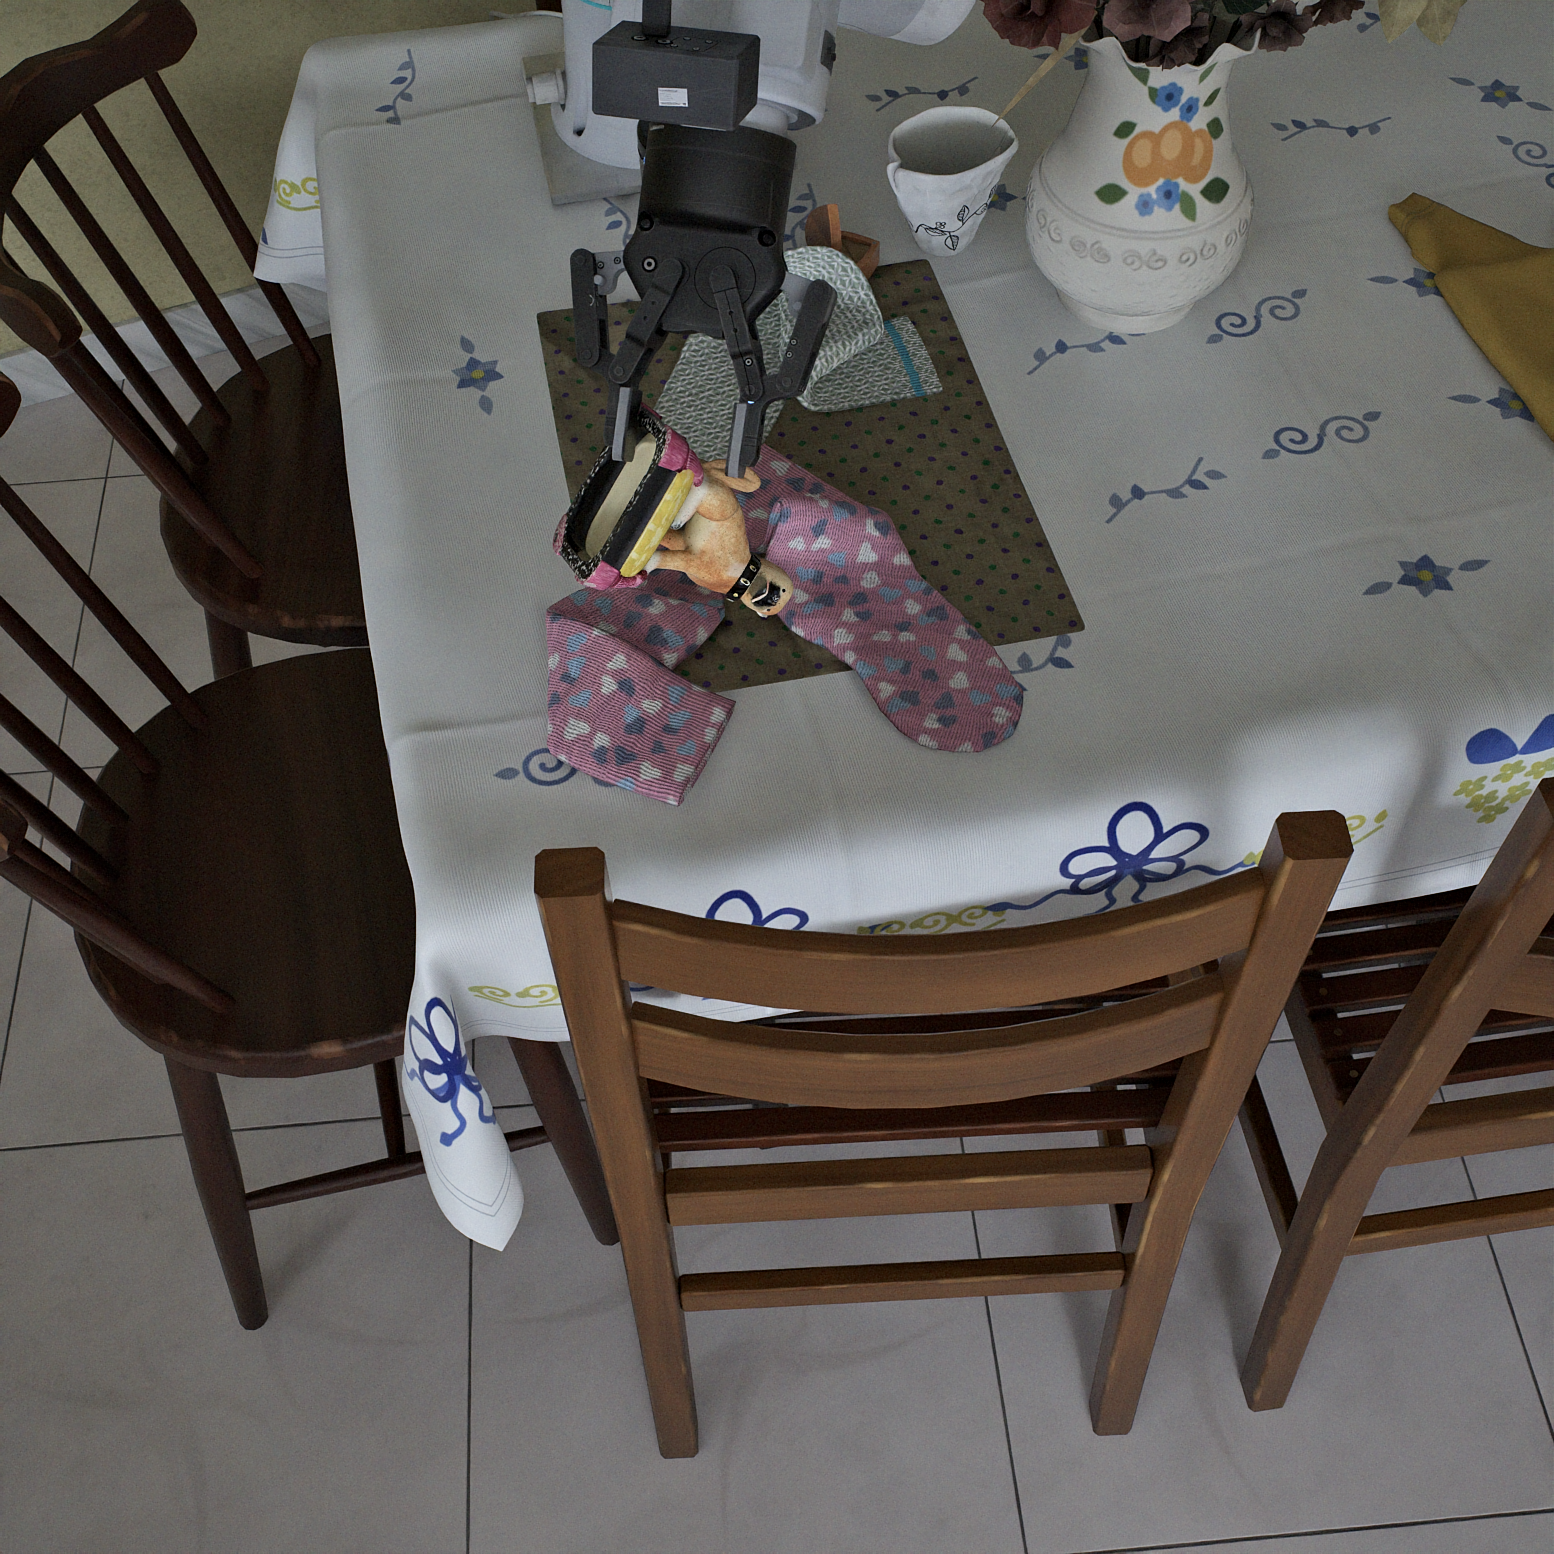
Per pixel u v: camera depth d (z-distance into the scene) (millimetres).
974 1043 1081
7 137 1523
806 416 1326
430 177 1500
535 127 1525
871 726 1162
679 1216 1337
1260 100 1537
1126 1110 1330
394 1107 1650
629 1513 1619
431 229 1461
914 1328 1710
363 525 1276
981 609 1216
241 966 1434
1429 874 1237
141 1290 1747
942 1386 1678
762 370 1016
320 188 1521
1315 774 1138
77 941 1459
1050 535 1255
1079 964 998
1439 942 1406
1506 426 1307
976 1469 1635
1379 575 1227
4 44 2131
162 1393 1689
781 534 1209
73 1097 1867
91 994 1936
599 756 1140
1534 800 980
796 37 922
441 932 1081
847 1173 1319
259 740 1563
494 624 1217
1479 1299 1714
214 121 2295
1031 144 1509
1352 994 1381
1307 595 1218
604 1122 1176
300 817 1515
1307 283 1401
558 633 1167
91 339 2429
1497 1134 1347
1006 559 1242
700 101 868
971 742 1143
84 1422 1676
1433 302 1385
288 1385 1691
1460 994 1114
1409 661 1180
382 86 1573
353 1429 1667
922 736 1148
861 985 998
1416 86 1544
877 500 1276
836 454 1303
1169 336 1369
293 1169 1816
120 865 1491
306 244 1698
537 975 1136
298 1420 1672
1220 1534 1598
